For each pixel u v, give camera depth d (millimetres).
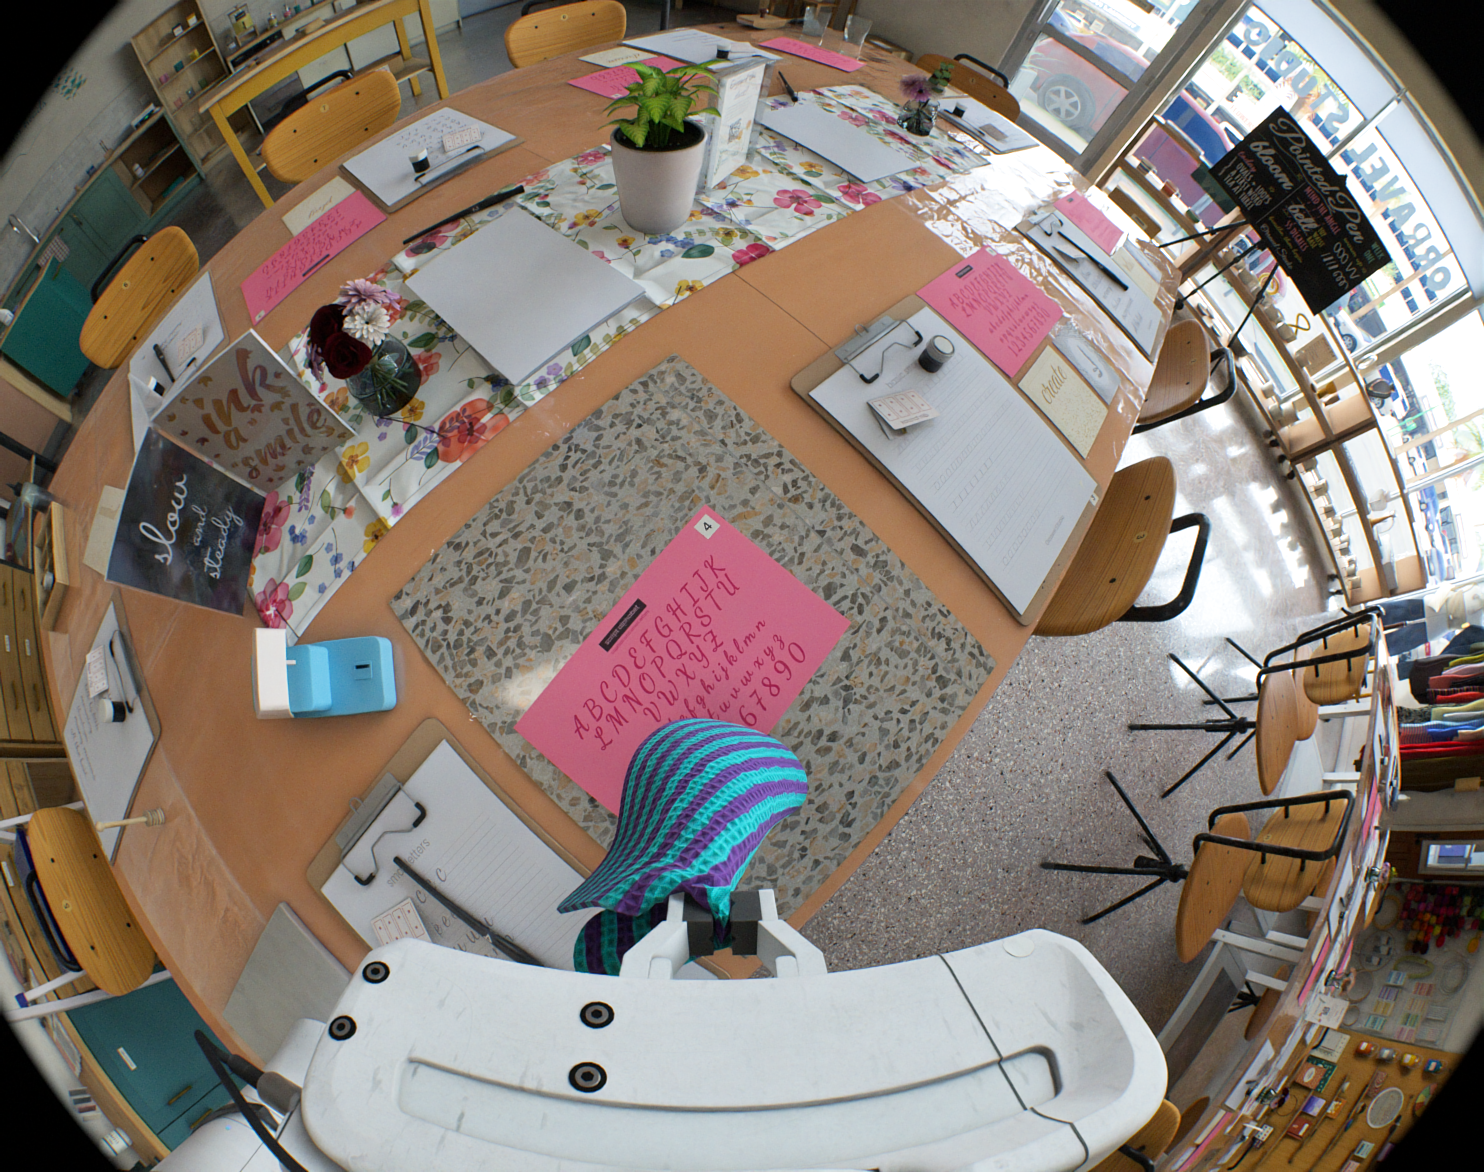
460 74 1593
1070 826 1189
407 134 467
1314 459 1752
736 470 419
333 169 439
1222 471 1721
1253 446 1898
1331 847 350
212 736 279
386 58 1064
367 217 423
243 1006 193
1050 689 1266
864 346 463
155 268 346
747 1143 50
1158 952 1139
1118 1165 246
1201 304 1874
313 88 392
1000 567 438
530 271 425
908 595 420
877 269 508
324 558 341
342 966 258
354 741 318
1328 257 647
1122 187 1745
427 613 351
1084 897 1147
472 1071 56
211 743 277
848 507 430
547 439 399
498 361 397
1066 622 500
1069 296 582
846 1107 58
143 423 301
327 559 341
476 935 296
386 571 352
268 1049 183
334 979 245
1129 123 1456
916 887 1089
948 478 448
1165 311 664
